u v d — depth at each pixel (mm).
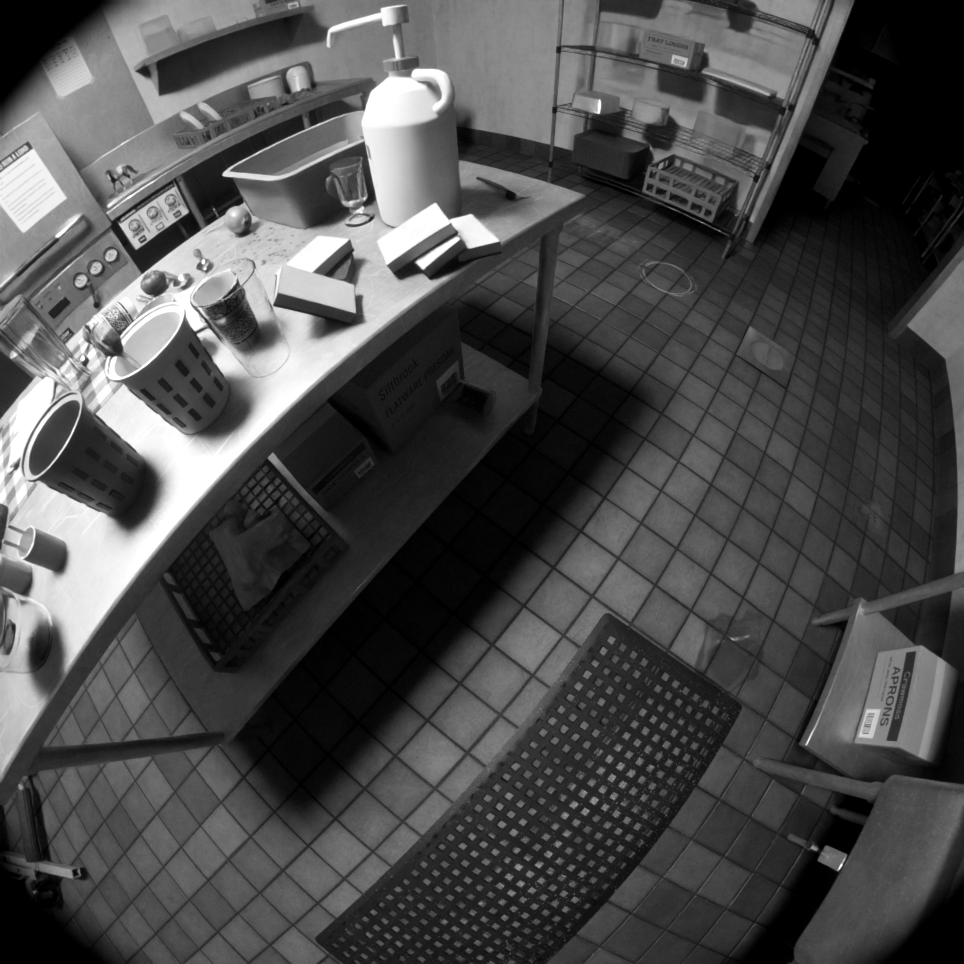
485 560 1276
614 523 1320
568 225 2137
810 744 744
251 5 1100
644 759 980
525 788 960
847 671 818
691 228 2197
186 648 904
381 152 471
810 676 1044
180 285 573
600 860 843
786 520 1301
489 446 1175
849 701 779
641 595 1212
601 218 2193
